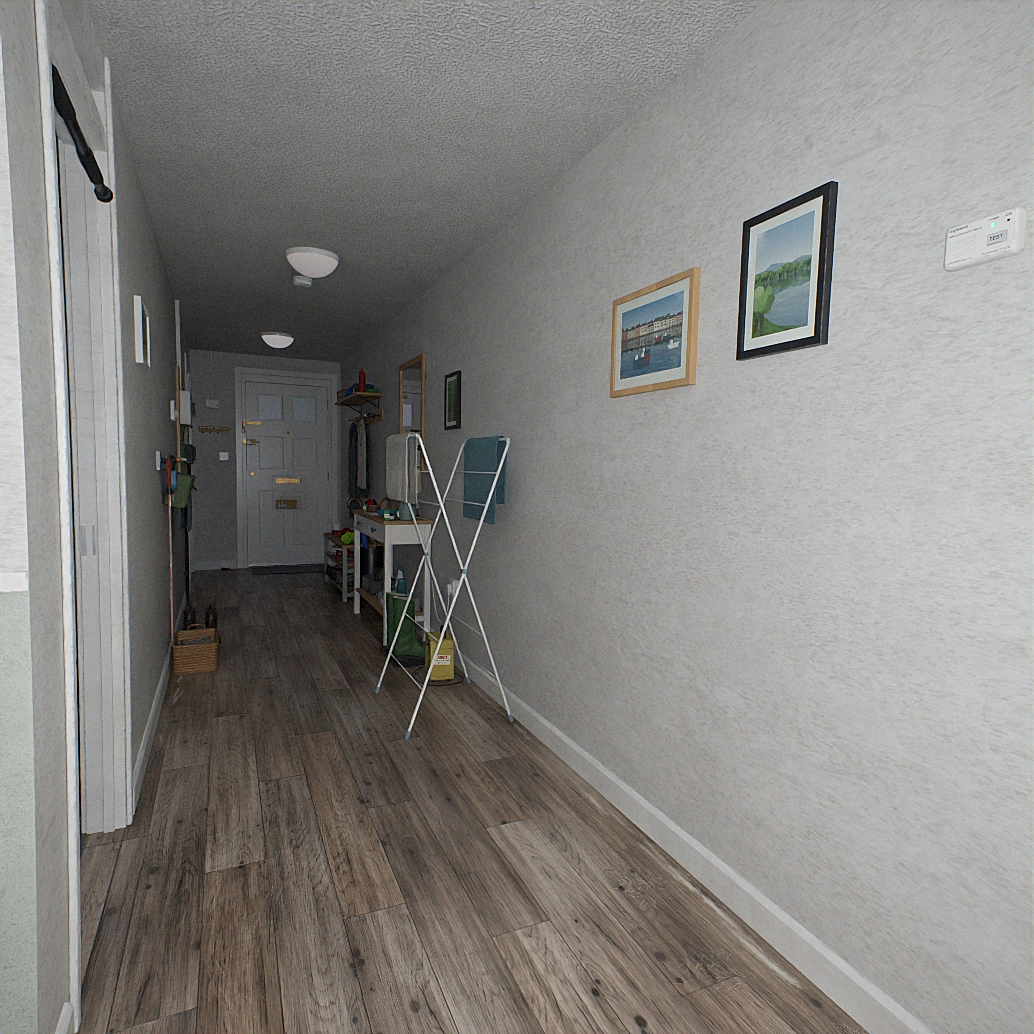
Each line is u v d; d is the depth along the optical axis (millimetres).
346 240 3369
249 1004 1414
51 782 1192
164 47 1859
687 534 1901
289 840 2013
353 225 3156
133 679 2258
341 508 7467
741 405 1699
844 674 1430
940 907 1253
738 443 1710
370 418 5847
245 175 2648
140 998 1429
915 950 1300
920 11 1271
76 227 1901
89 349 1935
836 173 1437
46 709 1159
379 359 5570
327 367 7332
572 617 2536
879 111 1346
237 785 2347
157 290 3378
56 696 1228
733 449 1727
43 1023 1155
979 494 1174
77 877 1324
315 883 1811
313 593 5815
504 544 3143
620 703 2236
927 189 1256
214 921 1661
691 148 1870
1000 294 1142
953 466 1214
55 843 1222
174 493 3416
